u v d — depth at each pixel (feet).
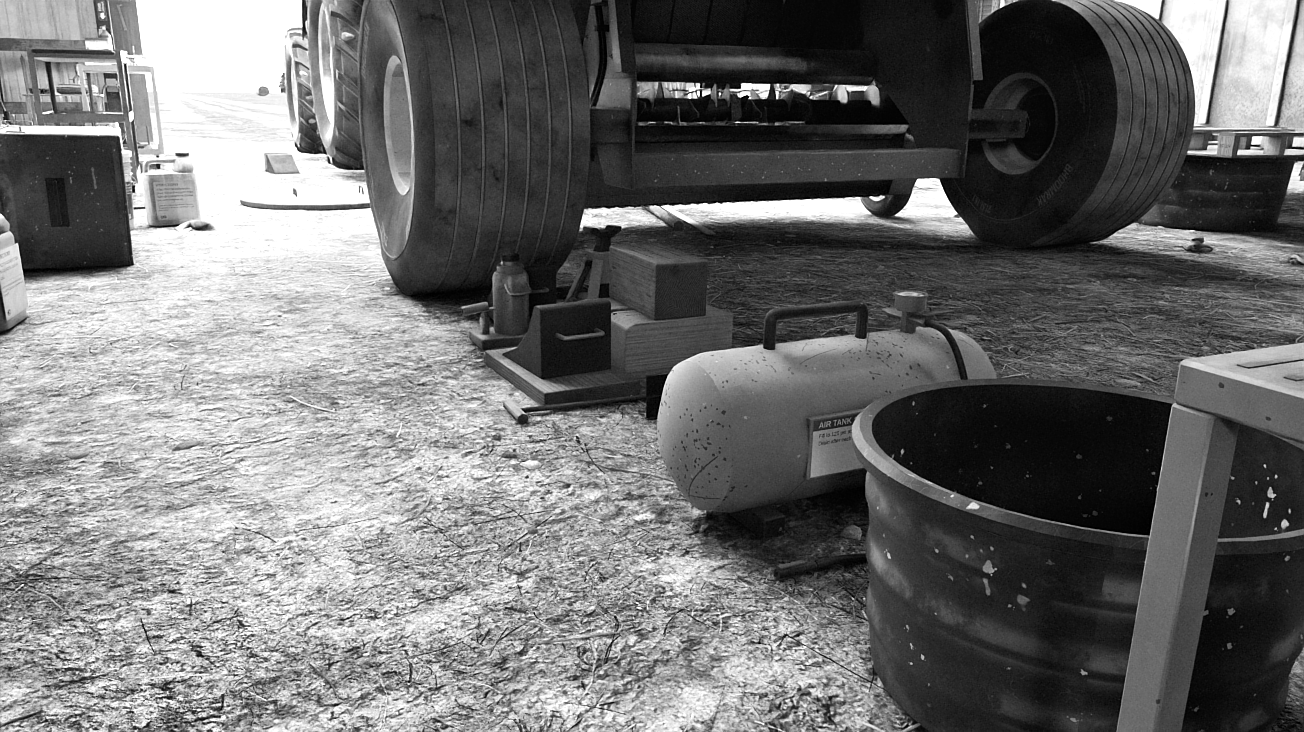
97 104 34.331
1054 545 2.783
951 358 5.213
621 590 4.373
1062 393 4.170
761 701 3.581
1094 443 4.153
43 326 9.127
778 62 14.286
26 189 11.564
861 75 15.009
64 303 10.118
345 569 4.538
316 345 8.548
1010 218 14.375
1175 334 9.294
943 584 3.146
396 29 9.504
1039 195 13.923
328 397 7.095
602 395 7.072
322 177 25.439
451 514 5.144
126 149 26.932
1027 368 8.061
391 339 8.785
